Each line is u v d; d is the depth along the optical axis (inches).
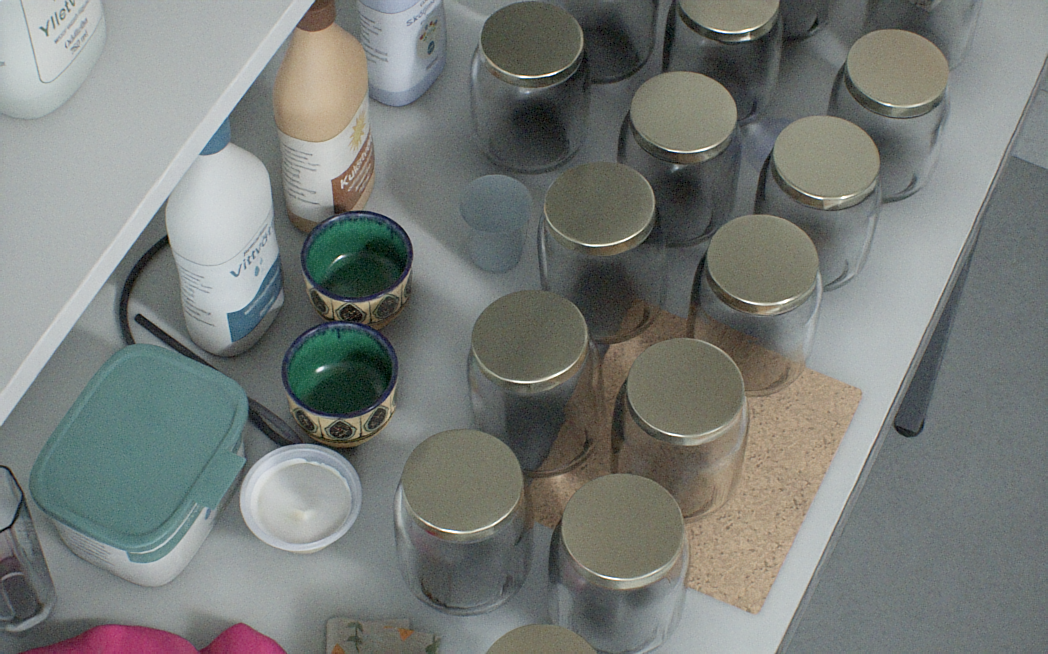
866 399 66.28
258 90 73.23
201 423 61.57
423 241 69.57
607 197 63.80
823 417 65.68
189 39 48.18
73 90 46.94
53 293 44.05
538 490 64.08
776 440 65.19
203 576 62.40
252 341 66.74
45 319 43.67
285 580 62.38
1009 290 112.58
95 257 44.60
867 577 102.60
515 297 61.77
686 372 60.16
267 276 65.61
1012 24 75.58
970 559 103.20
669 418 59.27
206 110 46.96
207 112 46.92
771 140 72.20
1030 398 108.64
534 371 60.11
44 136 46.49
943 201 70.84
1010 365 109.81
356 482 62.45
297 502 62.35
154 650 60.03
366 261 68.18
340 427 63.11
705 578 62.43
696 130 65.48
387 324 67.67
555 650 55.31
